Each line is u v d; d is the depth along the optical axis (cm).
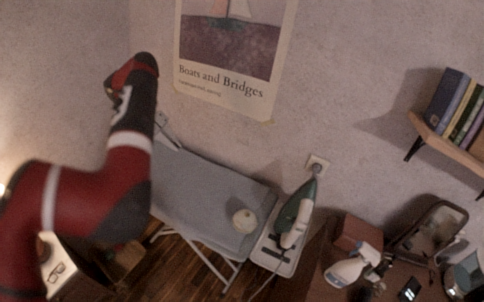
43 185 16.2
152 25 73.8
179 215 66.4
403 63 40.4
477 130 27.3
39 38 43.5
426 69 37.2
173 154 91.9
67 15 49.5
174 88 87.2
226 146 90.3
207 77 75.4
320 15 45.5
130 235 24.5
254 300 112.4
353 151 62.0
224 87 74.2
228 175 85.7
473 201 41.2
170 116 99.0
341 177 69.3
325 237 67.5
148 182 29.9
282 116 69.1
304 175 77.5
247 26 57.2
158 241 137.3
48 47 49.1
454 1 22.2
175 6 64.0
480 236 42.0
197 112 88.1
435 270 52.0
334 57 50.2
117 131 30.3
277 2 48.7
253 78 66.6
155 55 82.3
